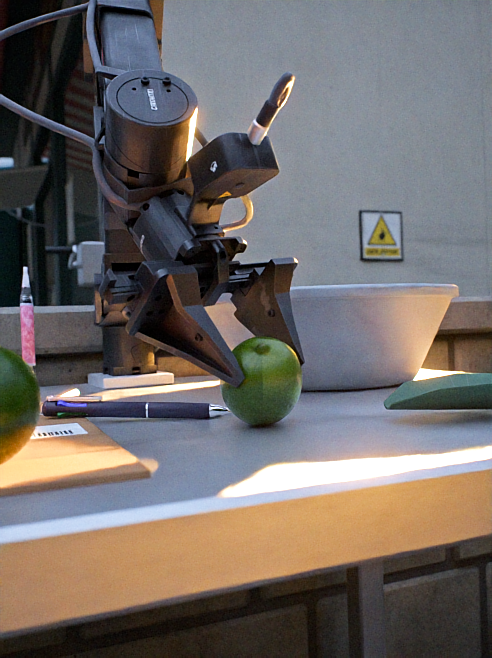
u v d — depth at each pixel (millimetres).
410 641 1063
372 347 622
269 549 273
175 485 291
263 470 314
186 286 415
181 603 916
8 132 5346
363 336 614
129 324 433
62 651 861
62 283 2993
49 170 3271
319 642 1005
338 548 286
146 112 431
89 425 451
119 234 743
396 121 2191
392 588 1052
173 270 410
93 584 245
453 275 2279
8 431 305
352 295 588
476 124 2321
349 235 2118
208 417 491
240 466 324
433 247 2246
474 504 315
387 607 1047
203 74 1930
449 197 2274
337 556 286
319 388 637
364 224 2134
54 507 262
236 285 484
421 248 2227
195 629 929
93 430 429
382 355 630
